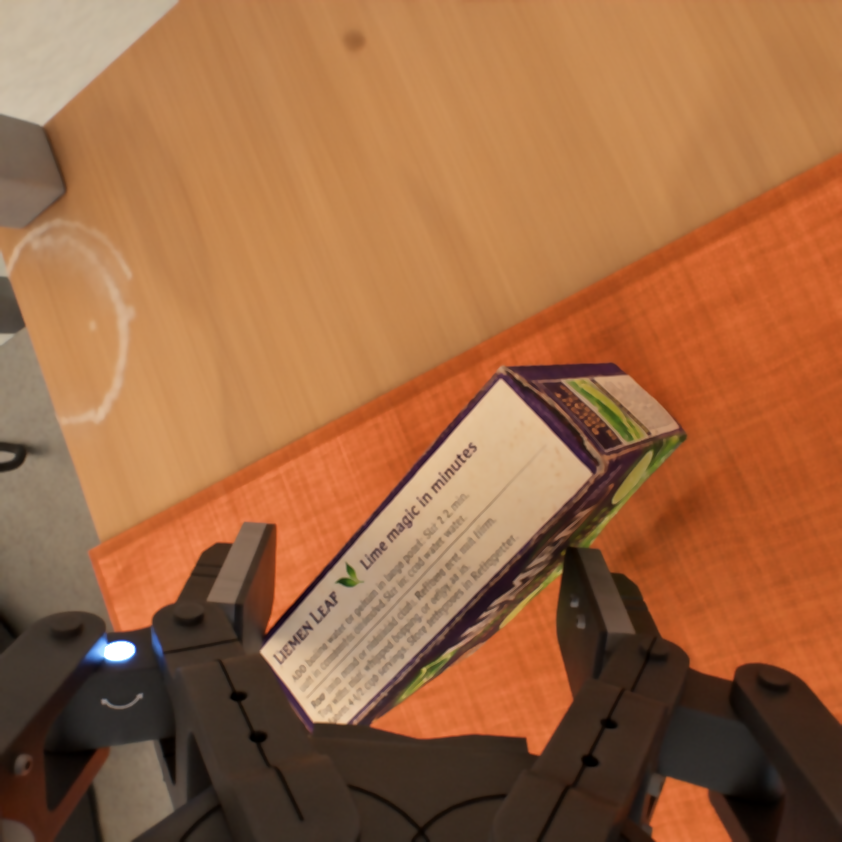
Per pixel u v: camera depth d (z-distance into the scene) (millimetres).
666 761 147
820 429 197
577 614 174
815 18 195
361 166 252
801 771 123
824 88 194
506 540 156
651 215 214
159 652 140
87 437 310
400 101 245
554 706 231
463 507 159
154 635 143
